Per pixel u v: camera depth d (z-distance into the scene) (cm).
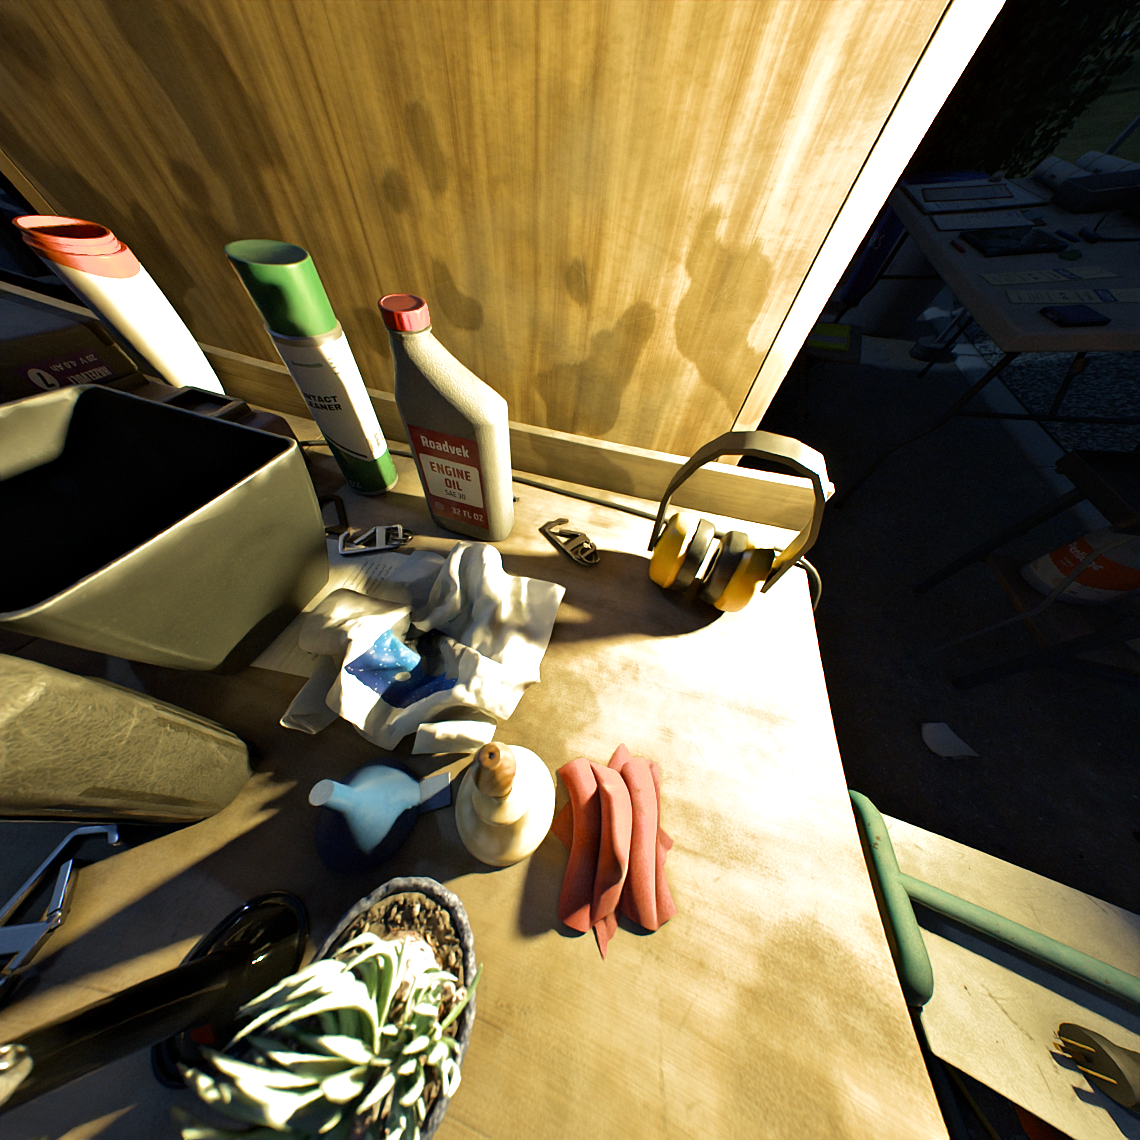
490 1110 24.1
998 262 155.9
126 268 49.4
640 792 31.6
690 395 64.6
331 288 69.3
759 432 31.9
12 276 192.1
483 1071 24.7
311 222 63.2
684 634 42.7
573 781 32.4
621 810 29.0
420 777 32.9
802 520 52.1
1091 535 122.0
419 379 35.2
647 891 28.3
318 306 38.5
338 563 46.4
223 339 84.5
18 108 67.3
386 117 52.5
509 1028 25.5
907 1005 45.0
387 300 33.2
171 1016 21.4
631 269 54.9
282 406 63.5
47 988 27.0
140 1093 24.8
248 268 35.2
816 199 47.0
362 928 21.6
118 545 38.6
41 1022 26.3
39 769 20.9
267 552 33.8
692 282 54.1
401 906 22.3
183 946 27.5
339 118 54.1
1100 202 179.7
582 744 35.1
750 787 33.8
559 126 48.2
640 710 37.2
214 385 59.3
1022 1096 42.6
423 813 31.4
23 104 66.7
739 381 61.3
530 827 29.6
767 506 51.8
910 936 44.6
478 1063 24.8
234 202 65.1
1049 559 128.1
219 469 38.6
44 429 34.7
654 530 40.8
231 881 29.1
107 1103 24.7
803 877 30.6
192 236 71.1
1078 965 45.2
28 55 62.4
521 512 53.5
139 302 50.7
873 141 44.0
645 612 44.2
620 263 54.7
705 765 34.6
